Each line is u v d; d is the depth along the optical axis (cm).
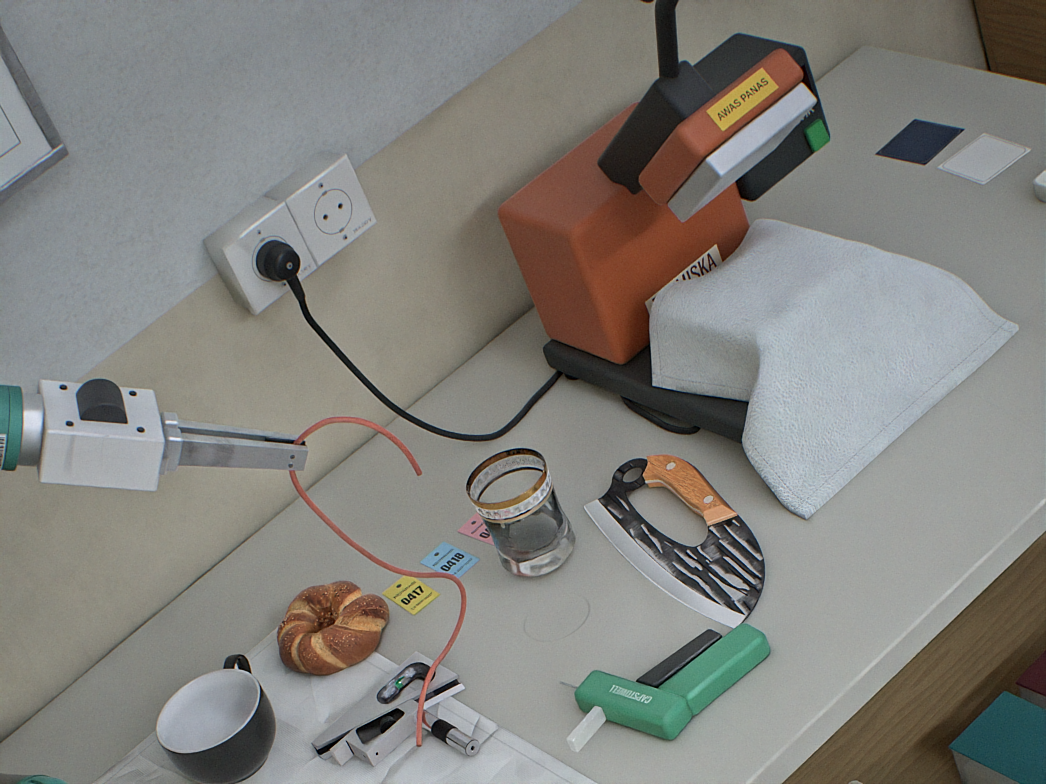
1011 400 201.4
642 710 185.3
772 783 181.3
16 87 191.1
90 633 219.7
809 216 233.1
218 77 205.6
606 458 215.4
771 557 197.3
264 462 174.1
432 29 218.5
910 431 203.0
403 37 216.7
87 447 166.2
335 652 204.1
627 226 210.8
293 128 212.8
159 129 203.8
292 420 225.5
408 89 219.4
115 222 204.6
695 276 218.7
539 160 232.9
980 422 200.7
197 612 220.3
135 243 206.8
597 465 215.1
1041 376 202.3
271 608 216.6
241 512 225.8
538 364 230.4
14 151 193.3
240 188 211.7
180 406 216.5
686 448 212.3
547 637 199.9
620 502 208.7
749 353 202.0
